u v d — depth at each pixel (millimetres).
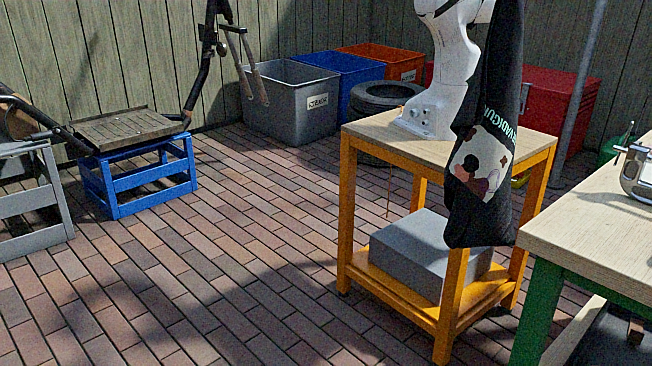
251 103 2840
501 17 753
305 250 1818
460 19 1093
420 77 3268
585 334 1137
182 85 2689
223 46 2119
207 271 1695
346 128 1305
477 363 1347
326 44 3325
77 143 1798
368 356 1364
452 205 927
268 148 2676
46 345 1386
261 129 2860
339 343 1411
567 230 819
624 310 1305
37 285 1617
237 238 1882
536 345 907
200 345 1392
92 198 2096
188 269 1707
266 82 2657
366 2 3446
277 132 2750
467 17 1101
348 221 1442
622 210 882
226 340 1410
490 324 1484
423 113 1237
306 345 1396
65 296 1570
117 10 2318
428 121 1243
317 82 2612
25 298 1557
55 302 1546
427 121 1244
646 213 873
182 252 1795
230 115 2983
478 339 1427
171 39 2555
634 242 789
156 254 1780
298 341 1413
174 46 2577
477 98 776
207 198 2161
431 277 1316
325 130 2807
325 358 1358
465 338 1430
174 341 1405
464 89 1181
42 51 2162
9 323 1458
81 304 1538
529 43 2741
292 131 2642
